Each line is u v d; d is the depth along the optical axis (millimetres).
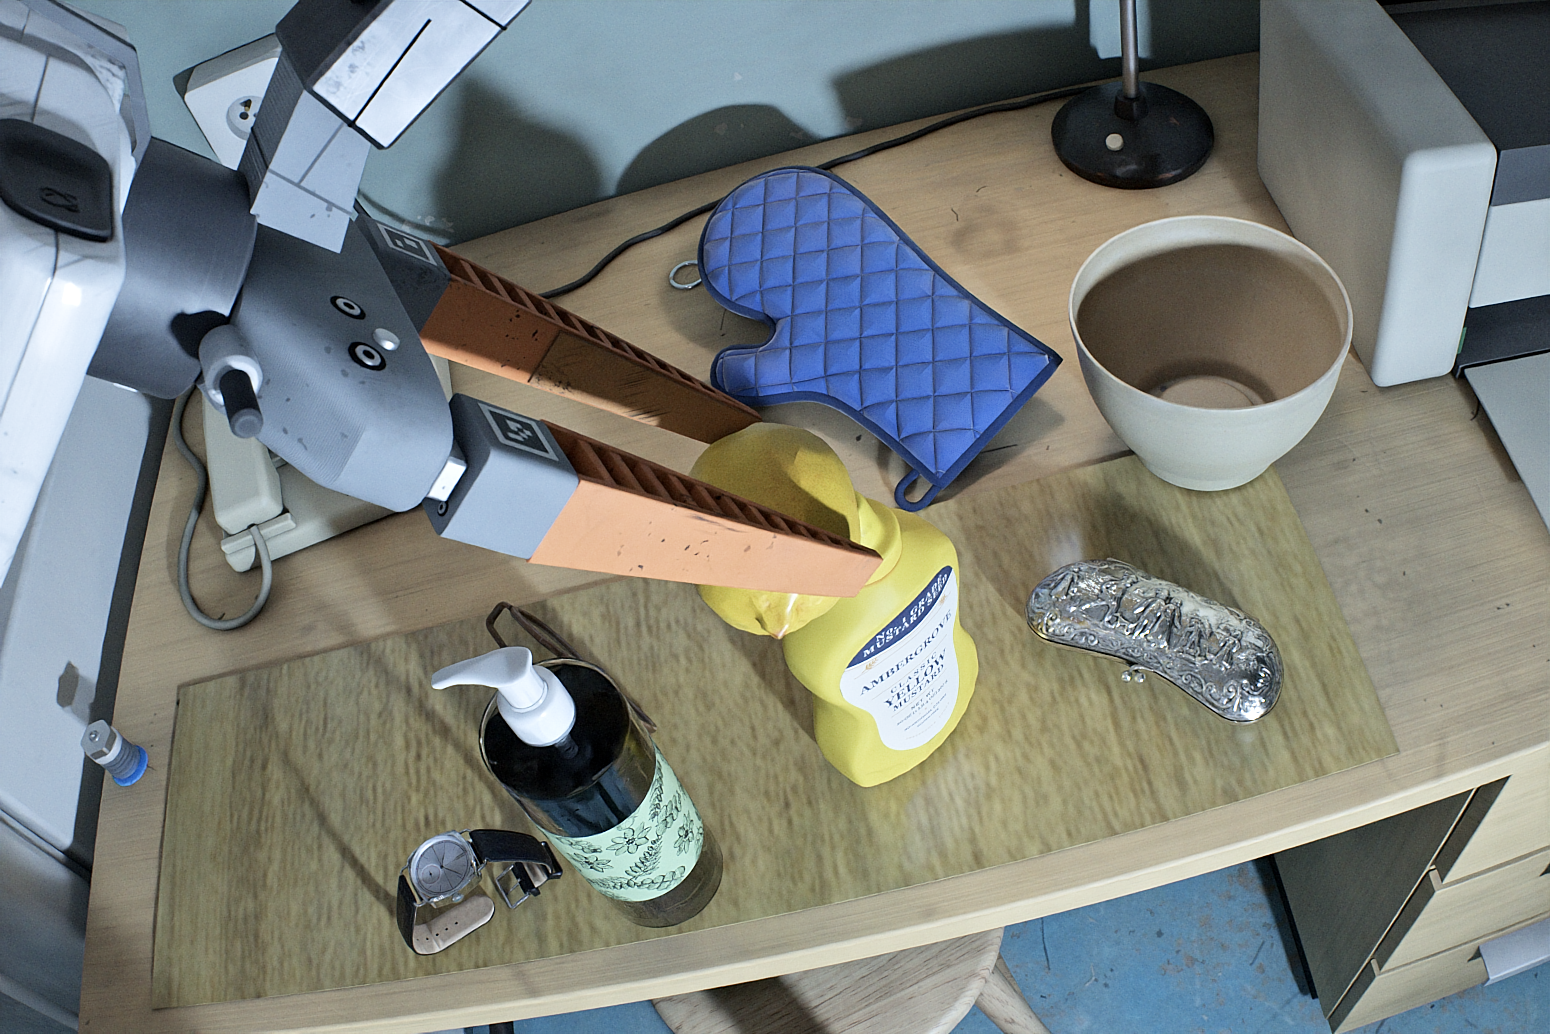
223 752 779
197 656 836
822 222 849
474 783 725
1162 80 973
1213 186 885
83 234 162
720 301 871
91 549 892
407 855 706
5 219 151
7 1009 855
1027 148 953
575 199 1033
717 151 1015
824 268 836
